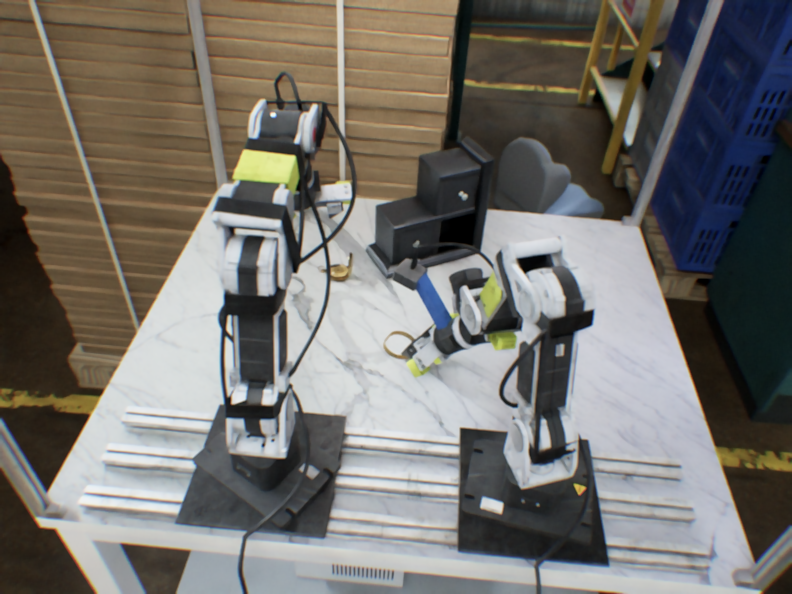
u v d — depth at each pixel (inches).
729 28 91.99
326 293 33.88
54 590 66.23
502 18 210.68
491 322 35.89
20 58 57.31
